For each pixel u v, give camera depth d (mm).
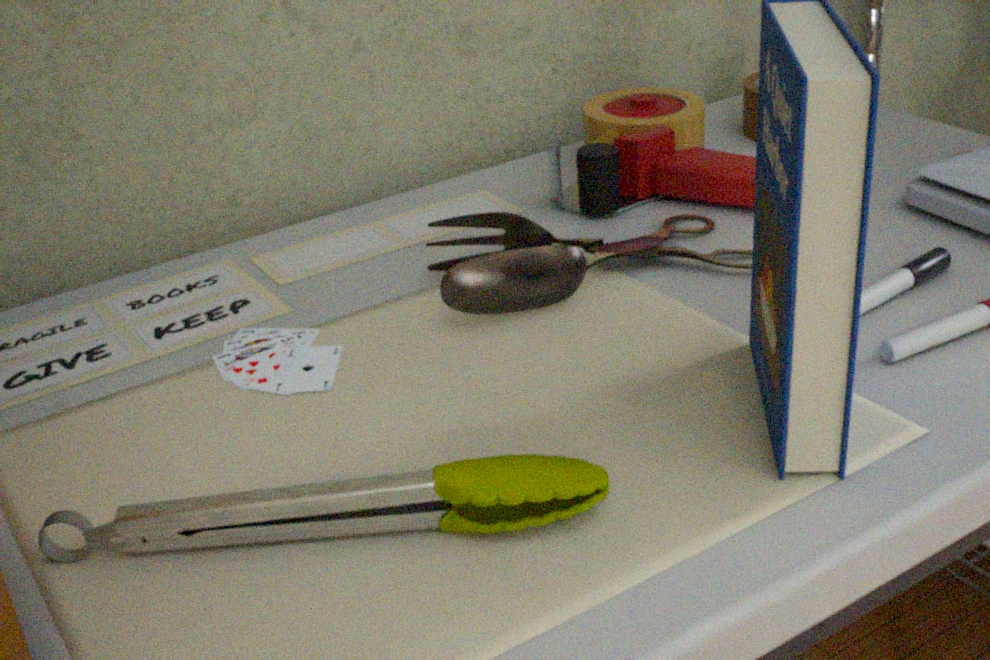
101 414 761
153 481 689
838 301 593
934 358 747
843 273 585
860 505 621
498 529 610
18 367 824
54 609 593
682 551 598
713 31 1260
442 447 698
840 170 560
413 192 1070
